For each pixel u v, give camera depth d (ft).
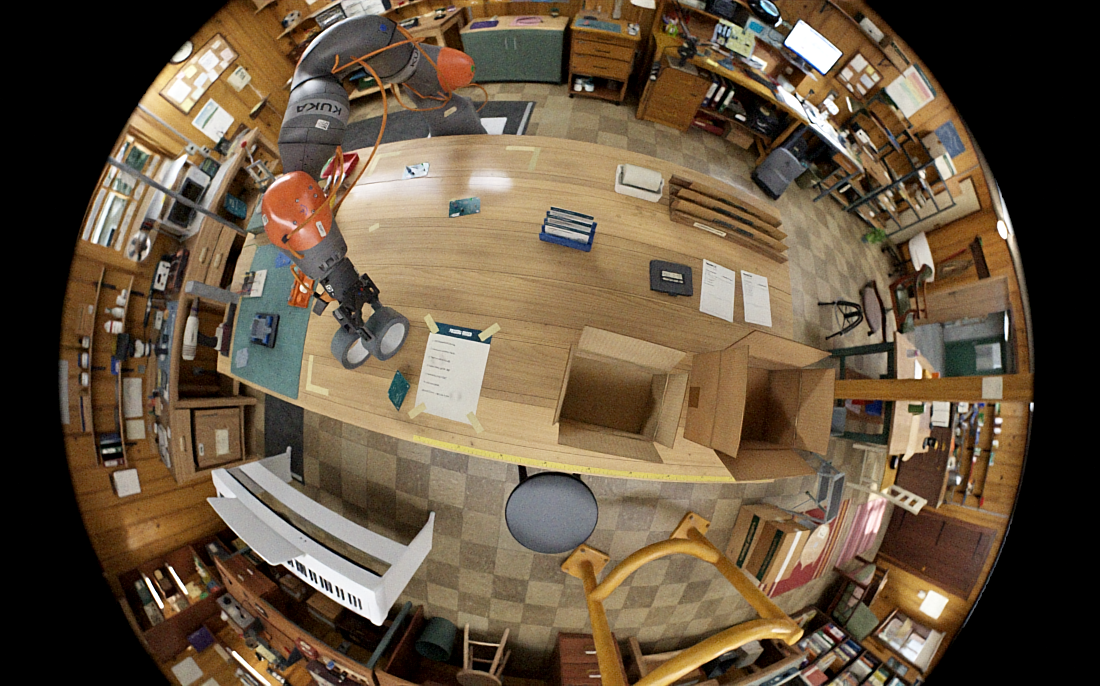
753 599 2.328
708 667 3.656
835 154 3.014
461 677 3.250
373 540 3.445
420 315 2.008
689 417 1.932
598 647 2.506
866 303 3.397
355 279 1.405
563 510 2.808
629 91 5.249
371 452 4.883
